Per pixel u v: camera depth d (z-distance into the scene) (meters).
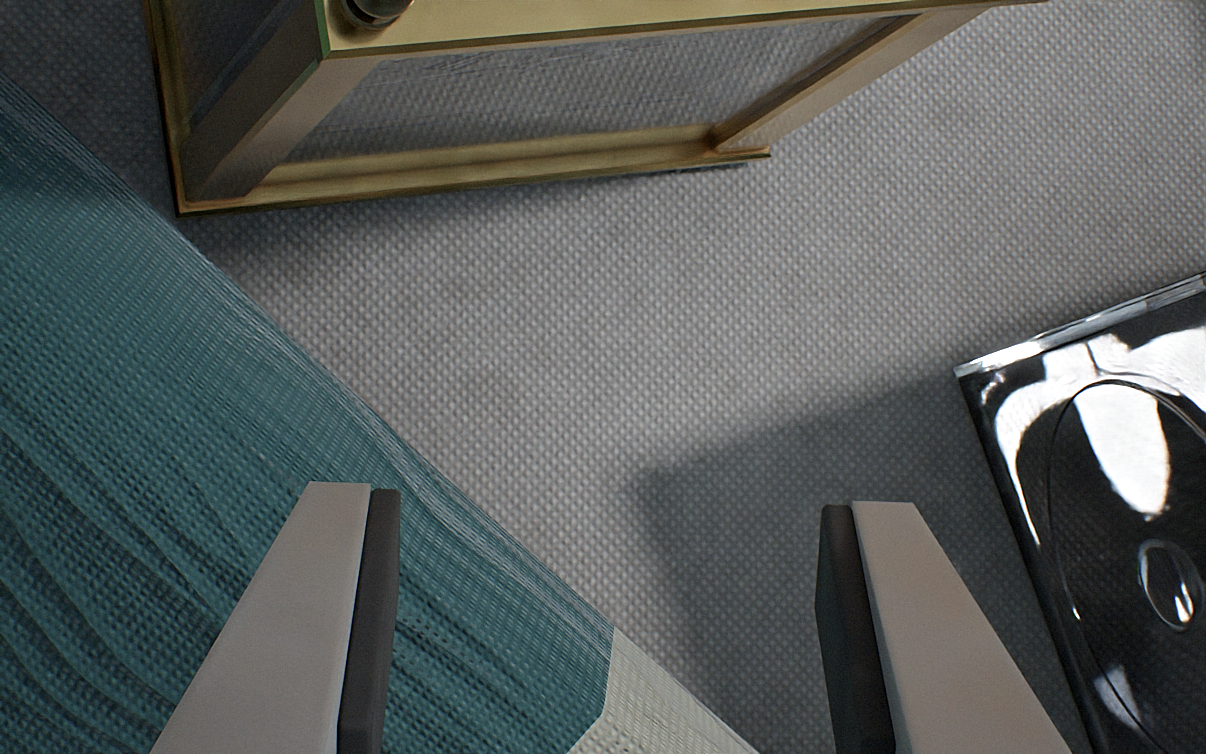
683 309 0.459
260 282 0.440
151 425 0.377
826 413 0.464
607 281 0.456
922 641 0.188
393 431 0.397
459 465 0.445
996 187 0.478
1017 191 0.479
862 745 0.181
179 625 0.384
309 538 0.199
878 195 0.472
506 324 0.450
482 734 0.385
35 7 0.435
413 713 0.385
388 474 0.389
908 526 0.206
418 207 0.449
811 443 0.462
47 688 0.391
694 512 0.455
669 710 0.395
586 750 0.384
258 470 0.377
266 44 0.379
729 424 0.459
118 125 0.437
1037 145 0.482
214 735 0.171
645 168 0.455
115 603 0.384
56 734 0.394
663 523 0.453
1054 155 0.482
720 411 0.458
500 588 0.388
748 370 0.461
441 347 0.446
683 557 0.453
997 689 0.181
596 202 0.457
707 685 0.451
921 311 0.471
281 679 0.178
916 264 0.472
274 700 0.176
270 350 0.390
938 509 0.467
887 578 0.197
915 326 0.470
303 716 0.174
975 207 0.477
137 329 0.376
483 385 0.448
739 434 0.459
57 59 0.435
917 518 0.207
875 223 0.471
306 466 0.379
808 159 0.469
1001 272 0.476
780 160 0.468
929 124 0.476
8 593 0.387
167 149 0.433
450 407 0.446
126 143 0.437
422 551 0.383
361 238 0.445
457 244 0.450
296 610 0.188
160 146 0.438
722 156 0.459
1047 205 0.481
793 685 0.455
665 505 0.453
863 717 0.183
